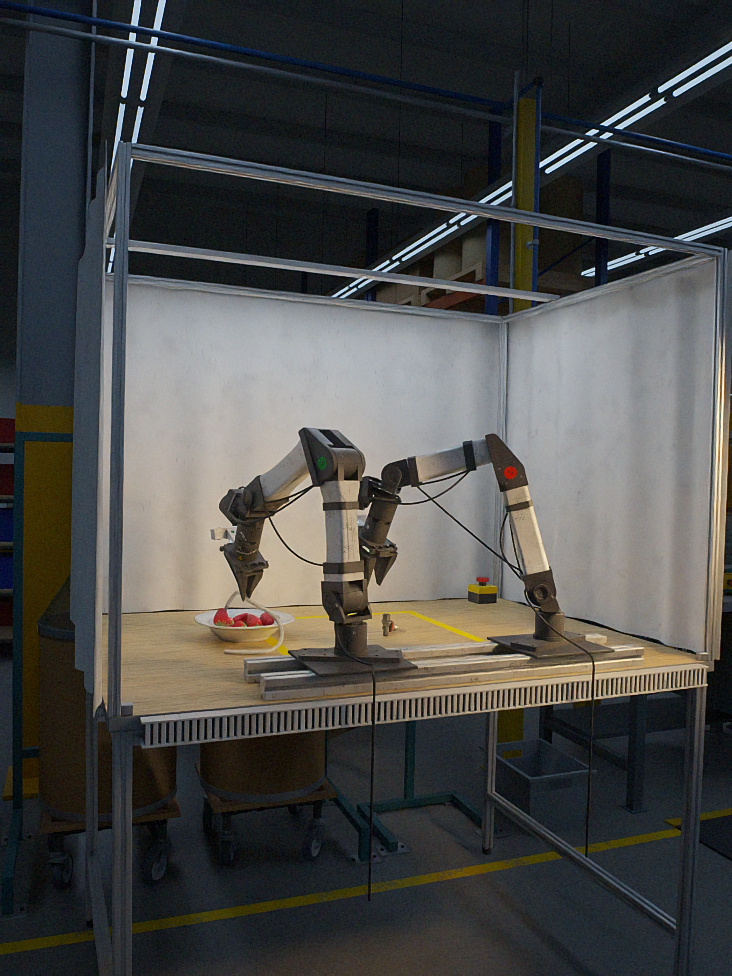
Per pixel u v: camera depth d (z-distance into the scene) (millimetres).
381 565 1810
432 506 2546
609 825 2848
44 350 3068
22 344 3034
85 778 2278
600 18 8049
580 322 2273
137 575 2204
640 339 2047
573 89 9595
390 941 2106
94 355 1392
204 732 1305
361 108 10275
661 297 1982
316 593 2410
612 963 2020
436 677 1516
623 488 2091
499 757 2917
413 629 2062
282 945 2075
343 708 1396
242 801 2461
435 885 2406
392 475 1727
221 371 2280
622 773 3360
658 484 1994
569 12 7963
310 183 1375
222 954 2027
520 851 2638
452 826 2821
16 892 2288
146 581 2213
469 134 10992
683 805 1799
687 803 1796
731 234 15098
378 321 2463
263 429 2321
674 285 1929
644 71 8398
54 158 3057
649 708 3645
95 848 2125
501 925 2192
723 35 3630
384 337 2472
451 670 1526
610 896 2355
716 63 3818
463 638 1963
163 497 2234
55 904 2233
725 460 1773
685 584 1895
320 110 10359
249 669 1500
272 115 10535
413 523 2527
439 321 2549
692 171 12052
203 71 9368
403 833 2757
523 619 2241
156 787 2384
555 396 2403
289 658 1541
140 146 1262
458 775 3308
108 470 2173
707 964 2017
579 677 1613
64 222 3079
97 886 1956
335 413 2414
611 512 2147
